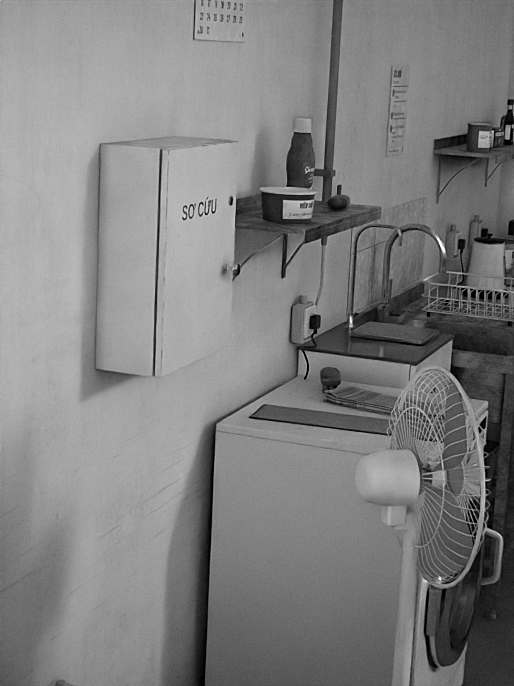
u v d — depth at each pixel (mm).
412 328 4267
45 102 2537
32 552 2699
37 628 2756
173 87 3035
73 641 2911
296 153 3499
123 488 3047
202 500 3487
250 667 3507
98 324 2825
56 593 2813
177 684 3481
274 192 3316
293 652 3454
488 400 4358
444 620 3386
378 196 4610
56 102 2574
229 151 2981
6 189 2449
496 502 4375
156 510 3229
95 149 2737
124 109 2832
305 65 3799
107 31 2724
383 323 4316
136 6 2826
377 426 3448
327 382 3740
